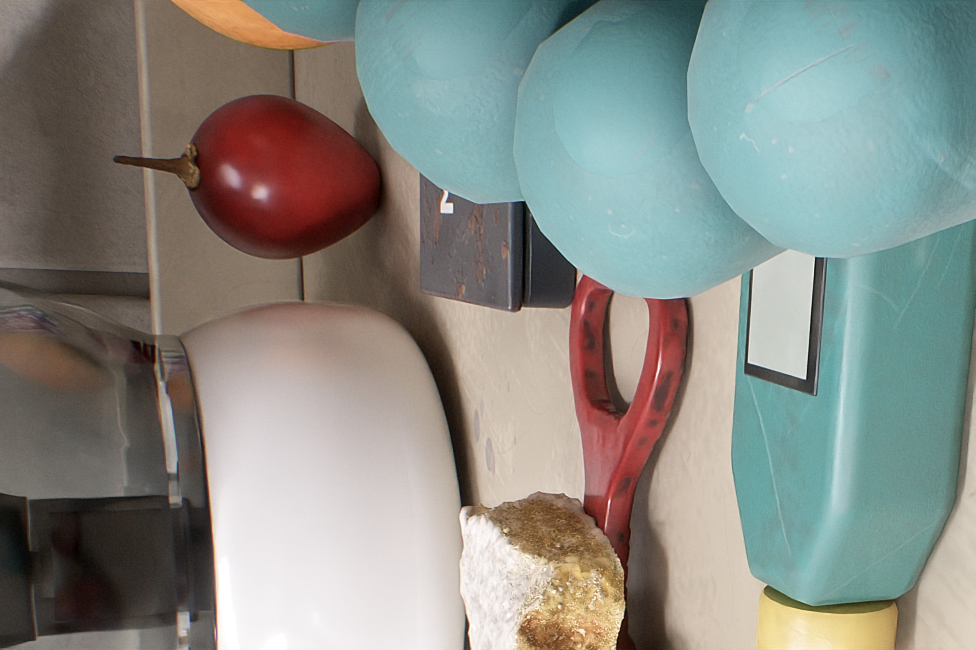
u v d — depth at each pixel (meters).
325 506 0.369
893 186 0.079
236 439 0.370
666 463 0.278
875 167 0.078
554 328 0.331
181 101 0.578
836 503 0.181
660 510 0.282
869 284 0.174
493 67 0.100
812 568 0.188
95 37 0.578
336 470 0.372
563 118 0.091
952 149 0.079
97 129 0.582
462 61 0.100
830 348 0.178
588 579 0.269
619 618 0.272
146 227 0.595
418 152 0.107
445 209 0.345
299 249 0.457
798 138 0.078
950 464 0.187
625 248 0.095
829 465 0.181
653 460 0.283
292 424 0.373
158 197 0.578
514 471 0.364
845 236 0.082
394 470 0.379
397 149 0.109
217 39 0.582
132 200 0.591
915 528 0.189
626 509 0.283
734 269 0.099
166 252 0.581
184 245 0.584
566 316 0.323
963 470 0.190
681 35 0.090
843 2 0.075
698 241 0.094
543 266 0.310
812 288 0.180
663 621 0.284
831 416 0.180
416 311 0.443
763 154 0.079
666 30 0.090
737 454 0.203
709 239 0.094
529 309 0.346
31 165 0.572
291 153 0.437
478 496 0.394
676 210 0.092
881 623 0.197
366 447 0.377
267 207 0.439
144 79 0.571
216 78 0.583
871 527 0.185
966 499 0.190
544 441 0.342
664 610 0.283
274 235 0.446
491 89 0.101
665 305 0.260
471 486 0.400
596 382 0.295
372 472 0.376
